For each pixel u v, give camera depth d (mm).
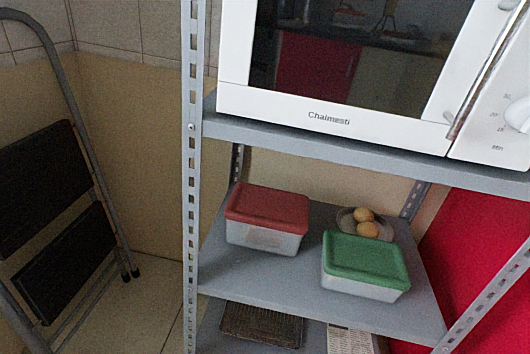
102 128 1042
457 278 827
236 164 989
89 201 1127
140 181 1138
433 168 448
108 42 879
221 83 437
